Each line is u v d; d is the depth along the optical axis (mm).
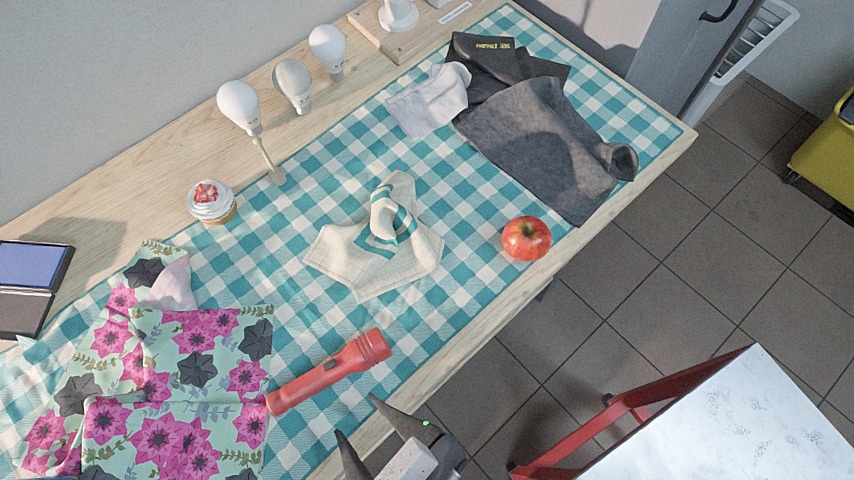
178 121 831
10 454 612
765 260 1674
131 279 697
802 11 1736
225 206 717
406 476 422
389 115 830
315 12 891
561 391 1498
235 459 597
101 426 582
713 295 1623
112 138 784
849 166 1551
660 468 711
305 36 913
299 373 651
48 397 641
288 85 738
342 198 763
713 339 1561
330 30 766
